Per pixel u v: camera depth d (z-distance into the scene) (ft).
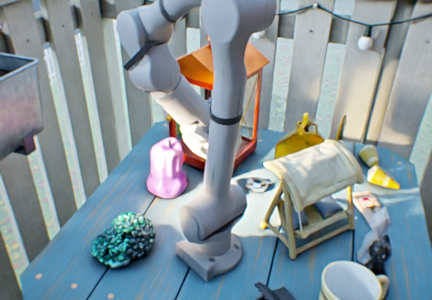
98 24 4.319
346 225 2.660
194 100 2.395
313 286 2.310
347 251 2.534
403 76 3.654
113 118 4.939
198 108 2.422
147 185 3.010
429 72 3.569
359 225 2.730
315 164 2.422
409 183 3.124
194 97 2.396
